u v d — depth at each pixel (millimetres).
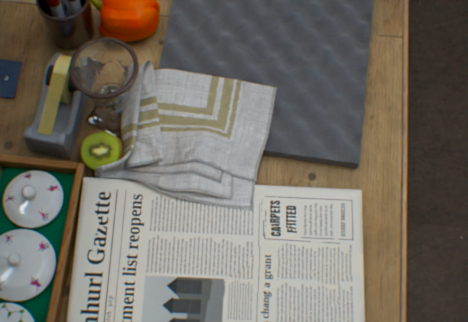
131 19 1094
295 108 1101
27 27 1163
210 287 990
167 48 1127
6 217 1047
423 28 2161
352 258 1006
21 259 1003
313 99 1108
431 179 1995
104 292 985
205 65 1127
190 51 1138
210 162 1033
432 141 2035
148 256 1004
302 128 1082
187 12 1156
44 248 1015
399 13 1181
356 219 1026
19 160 1054
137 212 1025
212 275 996
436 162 2013
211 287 990
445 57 2128
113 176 1060
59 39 1121
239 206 1029
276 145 1073
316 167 1086
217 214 1026
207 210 1028
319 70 1128
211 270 998
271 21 1153
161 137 1074
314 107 1101
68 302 1011
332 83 1117
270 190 1039
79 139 1097
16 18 1168
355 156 1069
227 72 1119
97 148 1055
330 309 981
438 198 1976
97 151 1055
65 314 1006
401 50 1158
